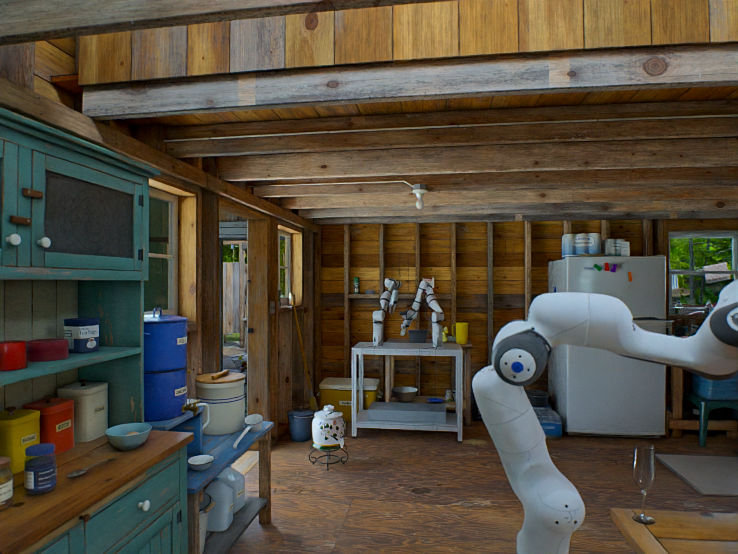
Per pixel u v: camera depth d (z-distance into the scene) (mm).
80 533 1256
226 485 2504
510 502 3073
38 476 1262
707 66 1543
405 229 5540
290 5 1132
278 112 2299
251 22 1763
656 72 1567
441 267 5473
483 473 3550
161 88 1841
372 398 4818
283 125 2398
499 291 5373
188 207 2841
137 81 1846
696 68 1548
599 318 914
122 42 1845
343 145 2350
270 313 4086
